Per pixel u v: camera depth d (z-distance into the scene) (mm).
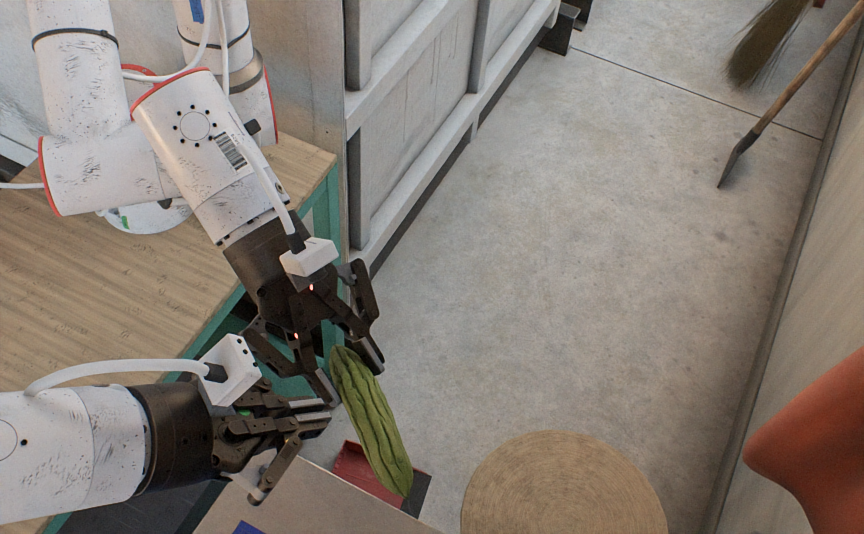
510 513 1216
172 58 1538
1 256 1192
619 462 1275
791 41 3008
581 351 2155
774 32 2619
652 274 2323
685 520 1901
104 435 516
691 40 2972
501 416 2028
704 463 1989
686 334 2209
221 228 710
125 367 505
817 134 2718
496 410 2037
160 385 578
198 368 530
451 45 1938
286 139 1370
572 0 2940
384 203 1953
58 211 791
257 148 734
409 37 1584
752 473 1671
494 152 2568
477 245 2343
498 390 2070
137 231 1228
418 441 1973
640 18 3030
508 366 2114
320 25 1286
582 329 2197
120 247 1216
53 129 787
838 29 2109
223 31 1031
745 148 2494
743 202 2512
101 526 1558
